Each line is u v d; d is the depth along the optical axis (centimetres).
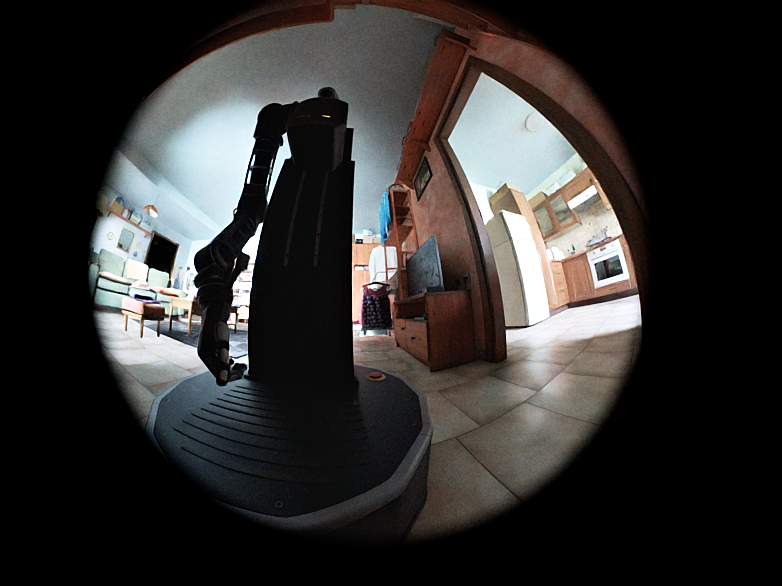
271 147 36.2
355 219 410.1
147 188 139.3
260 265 35.7
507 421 26.8
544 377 39.3
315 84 113.7
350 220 44.0
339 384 30.2
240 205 35.2
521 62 25.8
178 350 62.8
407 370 93.8
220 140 143.8
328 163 42.3
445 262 148.4
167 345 61.0
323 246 40.2
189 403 10.2
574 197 142.5
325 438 13.0
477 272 101.2
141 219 180.2
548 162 173.1
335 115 33.1
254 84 92.3
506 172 228.7
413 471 8.2
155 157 100.4
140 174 90.1
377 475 7.8
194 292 242.3
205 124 109.7
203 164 168.4
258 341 30.0
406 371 92.2
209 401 13.1
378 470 8.4
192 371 47.0
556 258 174.5
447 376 74.9
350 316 36.5
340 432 14.6
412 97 134.7
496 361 74.9
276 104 31.1
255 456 7.4
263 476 5.3
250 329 30.4
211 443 6.2
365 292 218.8
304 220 41.2
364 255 431.3
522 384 42.8
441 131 129.8
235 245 25.7
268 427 12.8
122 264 73.0
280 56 72.2
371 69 103.1
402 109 151.7
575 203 138.1
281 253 37.4
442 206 149.4
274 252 37.1
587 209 131.6
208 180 204.6
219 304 17.7
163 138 85.2
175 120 76.5
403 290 194.1
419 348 101.5
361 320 206.8
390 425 16.1
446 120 116.6
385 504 5.0
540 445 12.2
